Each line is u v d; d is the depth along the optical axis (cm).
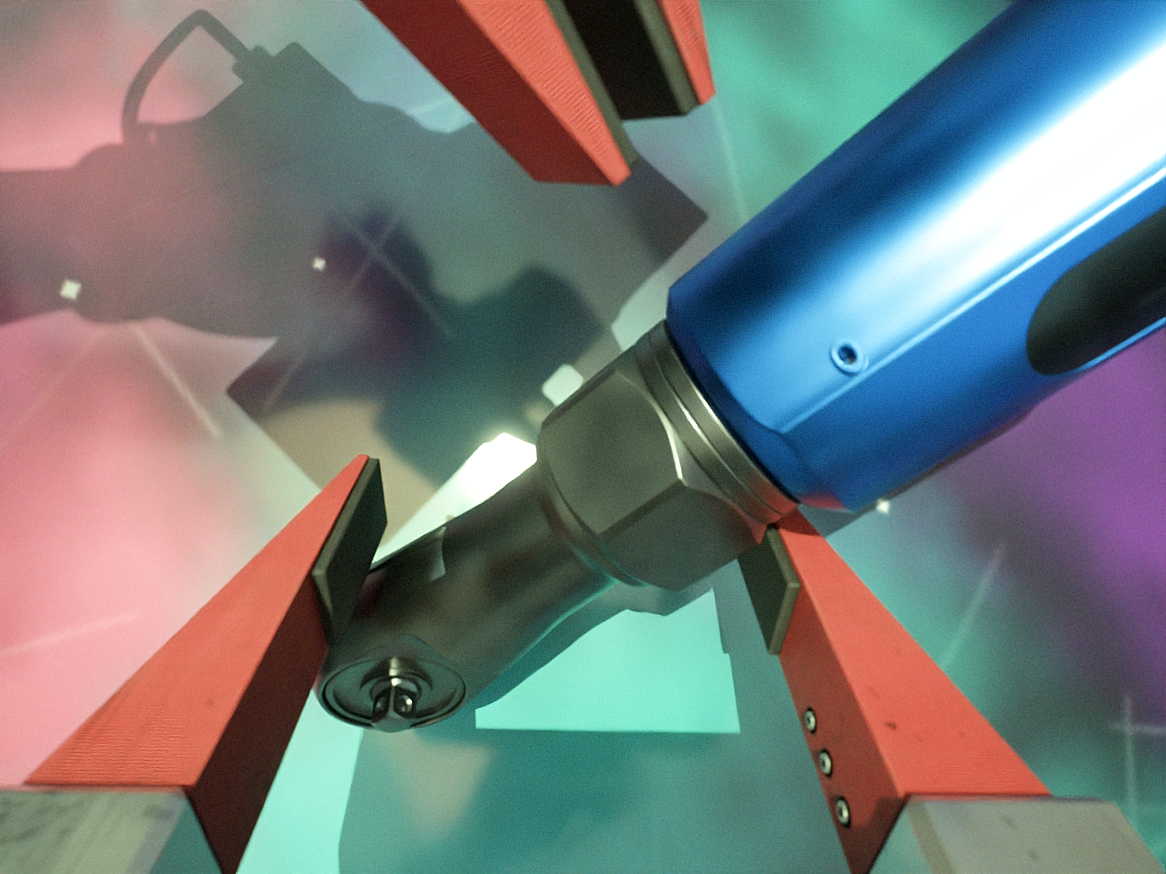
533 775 16.6
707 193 19.4
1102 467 18.3
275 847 16.2
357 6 20.1
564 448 9.6
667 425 8.8
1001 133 6.9
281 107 19.5
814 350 7.7
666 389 8.8
